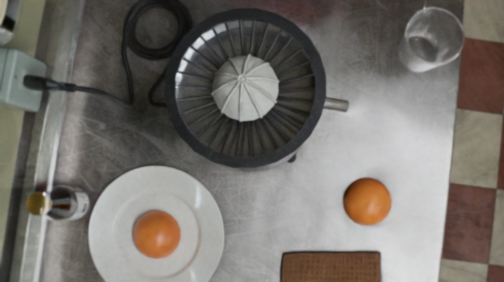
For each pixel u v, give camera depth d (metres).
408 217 0.711
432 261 0.703
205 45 0.540
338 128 0.730
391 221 0.712
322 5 0.751
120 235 0.725
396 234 0.710
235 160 0.486
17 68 0.572
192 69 0.539
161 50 0.744
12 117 0.648
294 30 0.496
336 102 0.519
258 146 0.526
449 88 0.727
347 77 0.737
